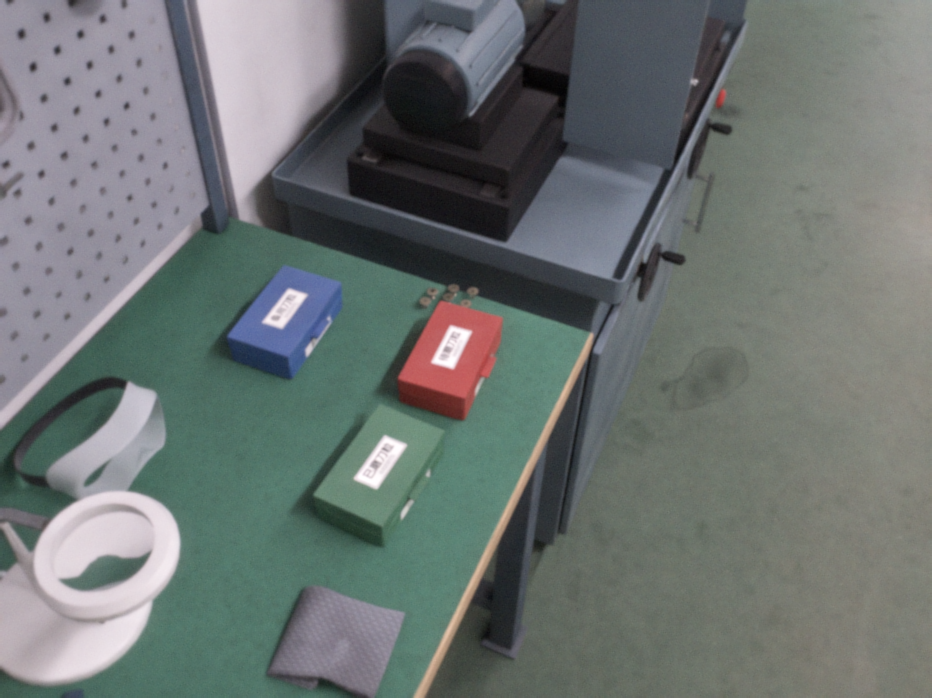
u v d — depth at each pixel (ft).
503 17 4.615
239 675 3.164
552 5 6.087
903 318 8.340
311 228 5.272
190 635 3.256
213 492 3.655
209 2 4.345
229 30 4.556
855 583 6.544
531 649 6.155
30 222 3.732
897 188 9.625
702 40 5.587
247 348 4.010
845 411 7.596
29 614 3.225
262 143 5.161
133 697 3.104
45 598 2.647
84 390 3.899
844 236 9.086
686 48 4.588
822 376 7.847
